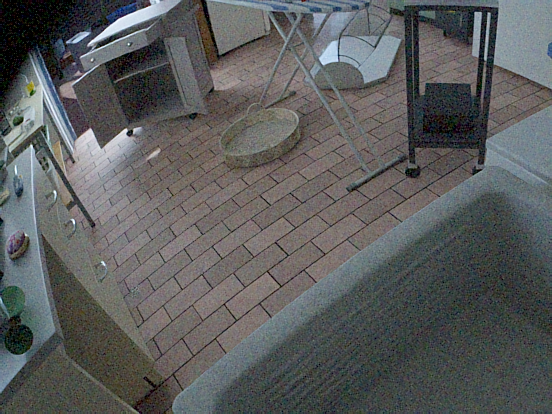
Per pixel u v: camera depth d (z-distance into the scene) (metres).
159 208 1.942
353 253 1.782
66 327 0.974
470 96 1.883
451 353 0.874
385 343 0.766
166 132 2.334
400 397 0.824
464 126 1.844
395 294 0.708
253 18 2.873
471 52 2.814
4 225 0.719
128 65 2.087
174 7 1.716
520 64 2.493
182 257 1.767
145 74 2.296
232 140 2.219
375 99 2.416
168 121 2.411
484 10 1.304
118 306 1.327
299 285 1.695
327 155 2.120
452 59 2.736
